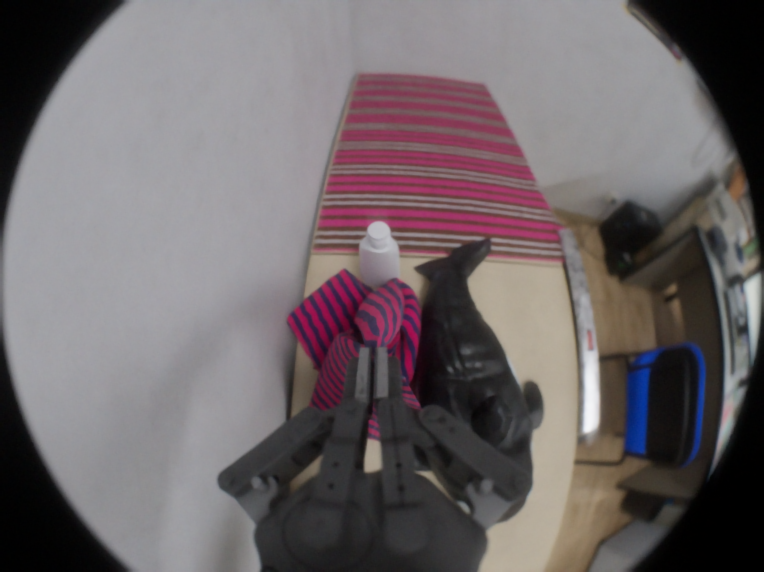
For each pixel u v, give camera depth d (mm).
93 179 53
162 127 90
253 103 183
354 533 55
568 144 830
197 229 146
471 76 658
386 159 479
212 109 131
